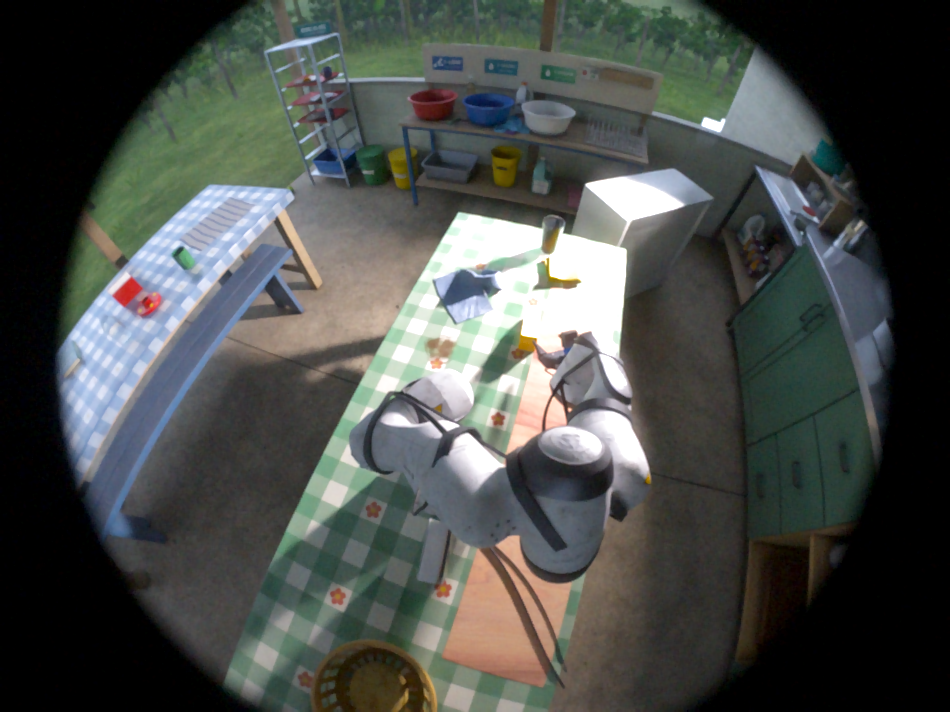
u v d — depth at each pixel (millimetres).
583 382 675
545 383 1004
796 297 1346
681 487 1509
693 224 1779
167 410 1264
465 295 1183
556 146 1959
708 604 1198
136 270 1347
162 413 1251
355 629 653
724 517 1411
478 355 1058
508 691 582
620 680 1059
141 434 1190
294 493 1502
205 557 1297
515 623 667
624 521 1437
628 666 1090
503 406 965
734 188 2126
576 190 2482
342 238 2520
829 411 999
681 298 2184
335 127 2797
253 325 2062
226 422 1691
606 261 1298
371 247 2450
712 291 2231
